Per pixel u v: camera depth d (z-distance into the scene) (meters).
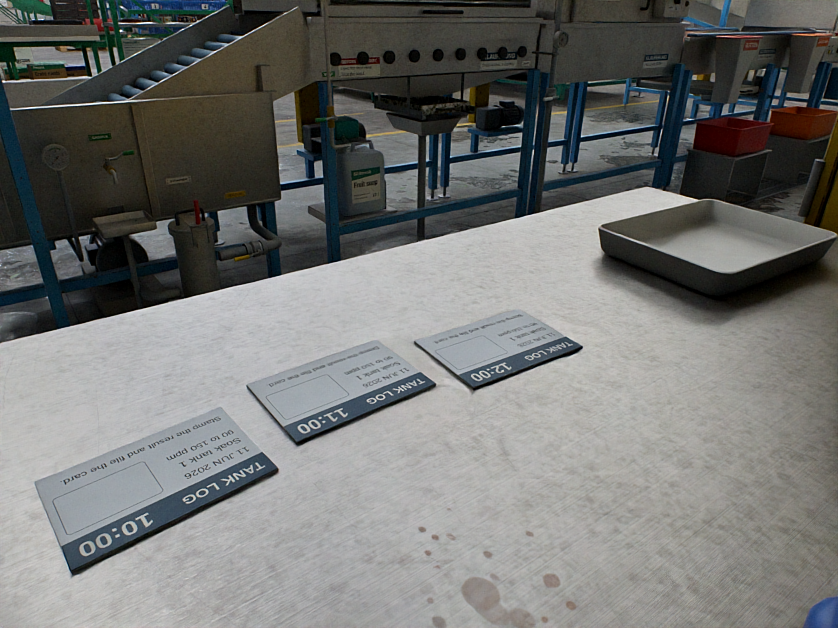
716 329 0.485
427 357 0.440
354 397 0.390
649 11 3.344
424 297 0.531
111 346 0.449
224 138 2.204
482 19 2.698
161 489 0.314
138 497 0.309
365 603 0.258
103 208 2.053
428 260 0.609
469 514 0.304
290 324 0.483
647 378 0.419
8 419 0.369
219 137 2.192
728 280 0.519
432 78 2.711
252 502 0.310
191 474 0.325
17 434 0.356
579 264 0.604
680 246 0.645
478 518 0.302
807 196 0.743
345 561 0.278
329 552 0.282
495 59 2.855
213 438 0.352
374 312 0.504
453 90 2.829
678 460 0.343
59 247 3.080
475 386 0.404
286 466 0.334
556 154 5.190
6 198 1.878
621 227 0.641
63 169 1.863
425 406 0.386
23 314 2.416
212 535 0.290
